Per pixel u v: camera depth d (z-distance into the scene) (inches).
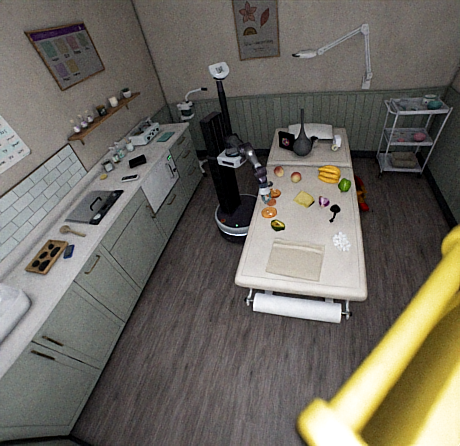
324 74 98.42
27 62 61.77
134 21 97.96
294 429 53.54
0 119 57.13
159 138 99.26
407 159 108.53
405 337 21.26
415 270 74.96
